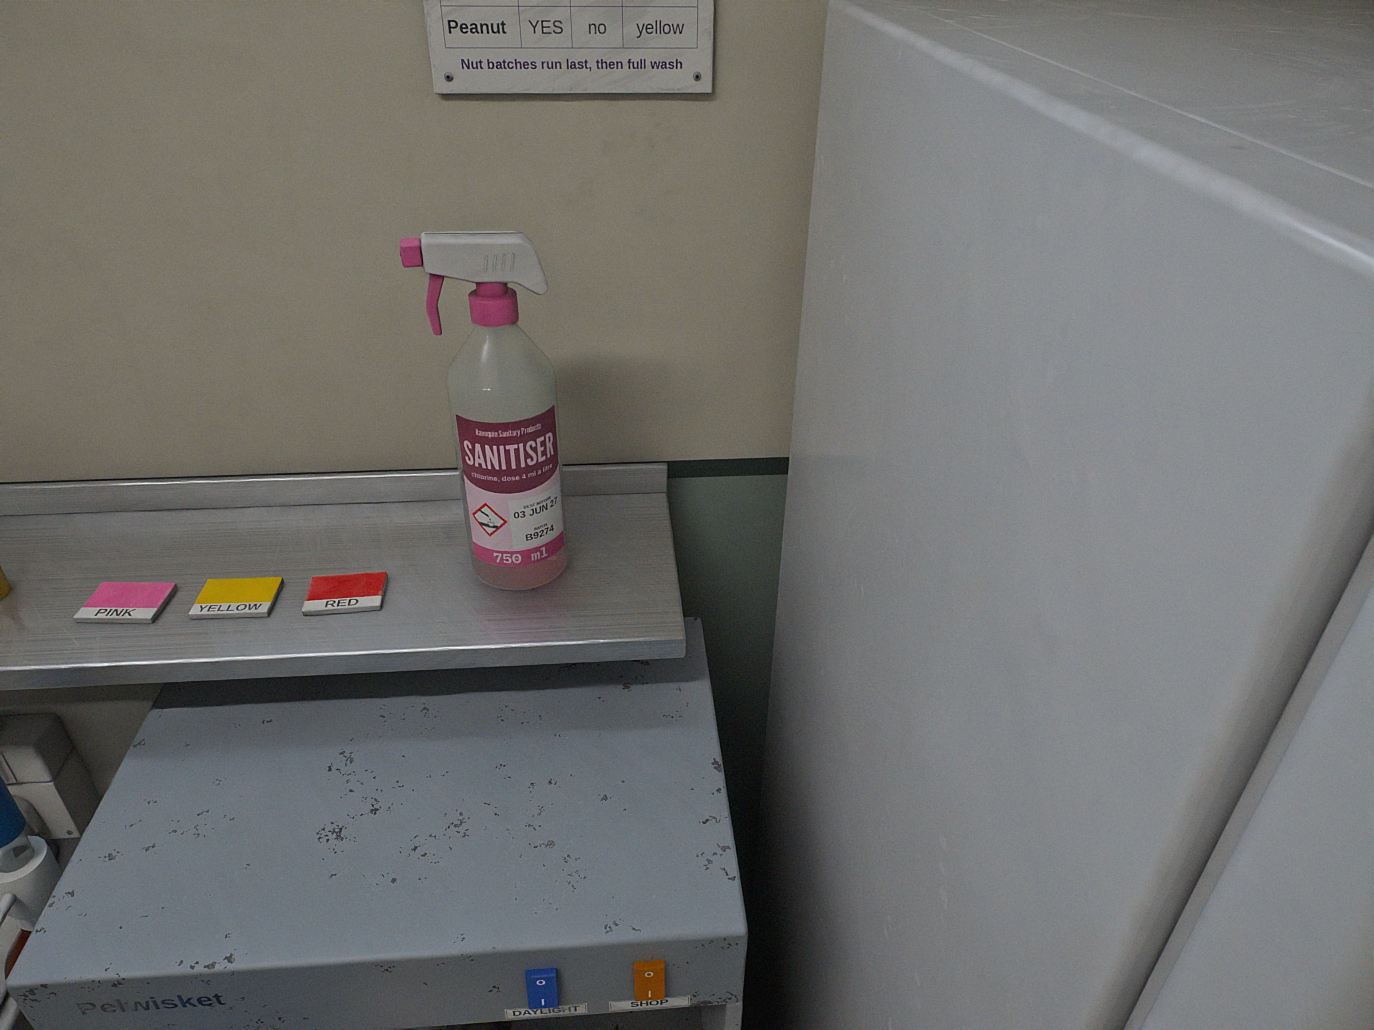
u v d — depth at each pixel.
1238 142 0.288
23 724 0.890
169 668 0.704
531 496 0.725
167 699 0.778
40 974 0.582
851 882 0.687
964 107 0.423
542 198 0.767
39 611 0.746
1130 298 0.295
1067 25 0.532
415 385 0.848
